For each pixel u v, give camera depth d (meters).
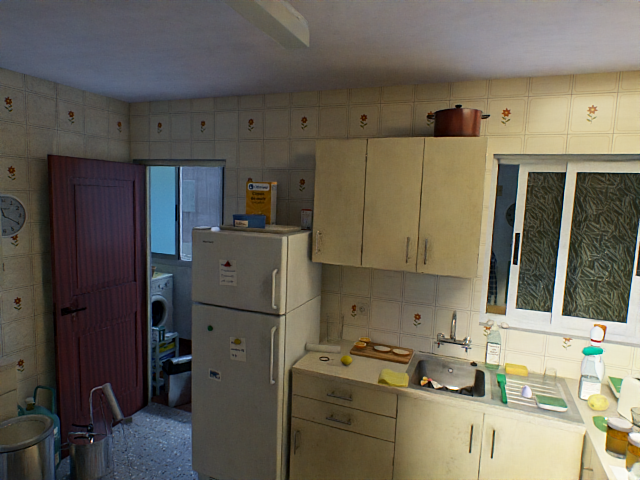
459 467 1.972
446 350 2.480
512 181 3.465
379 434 2.111
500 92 2.245
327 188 2.323
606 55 1.827
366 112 2.530
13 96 2.439
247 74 2.333
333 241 2.338
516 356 2.336
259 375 2.239
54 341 2.687
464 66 2.053
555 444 1.805
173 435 3.108
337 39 1.759
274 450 2.247
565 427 1.779
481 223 2.238
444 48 1.818
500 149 2.270
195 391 2.417
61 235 2.645
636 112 2.027
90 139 2.934
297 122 2.707
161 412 3.422
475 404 1.915
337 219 2.317
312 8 1.474
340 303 2.710
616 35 1.607
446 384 2.389
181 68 2.263
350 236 2.297
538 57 1.886
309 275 2.472
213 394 2.369
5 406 2.175
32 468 2.015
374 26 1.611
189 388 3.562
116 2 1.481
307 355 2.426
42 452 2.053
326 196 2.329
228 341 2.295
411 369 2.274
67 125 2.766
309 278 2.476
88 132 2.915
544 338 2.274
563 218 2.259
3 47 2.014
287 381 2.292
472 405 1.917
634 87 2.021
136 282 3.287
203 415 2.411
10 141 2.443
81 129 2.863
